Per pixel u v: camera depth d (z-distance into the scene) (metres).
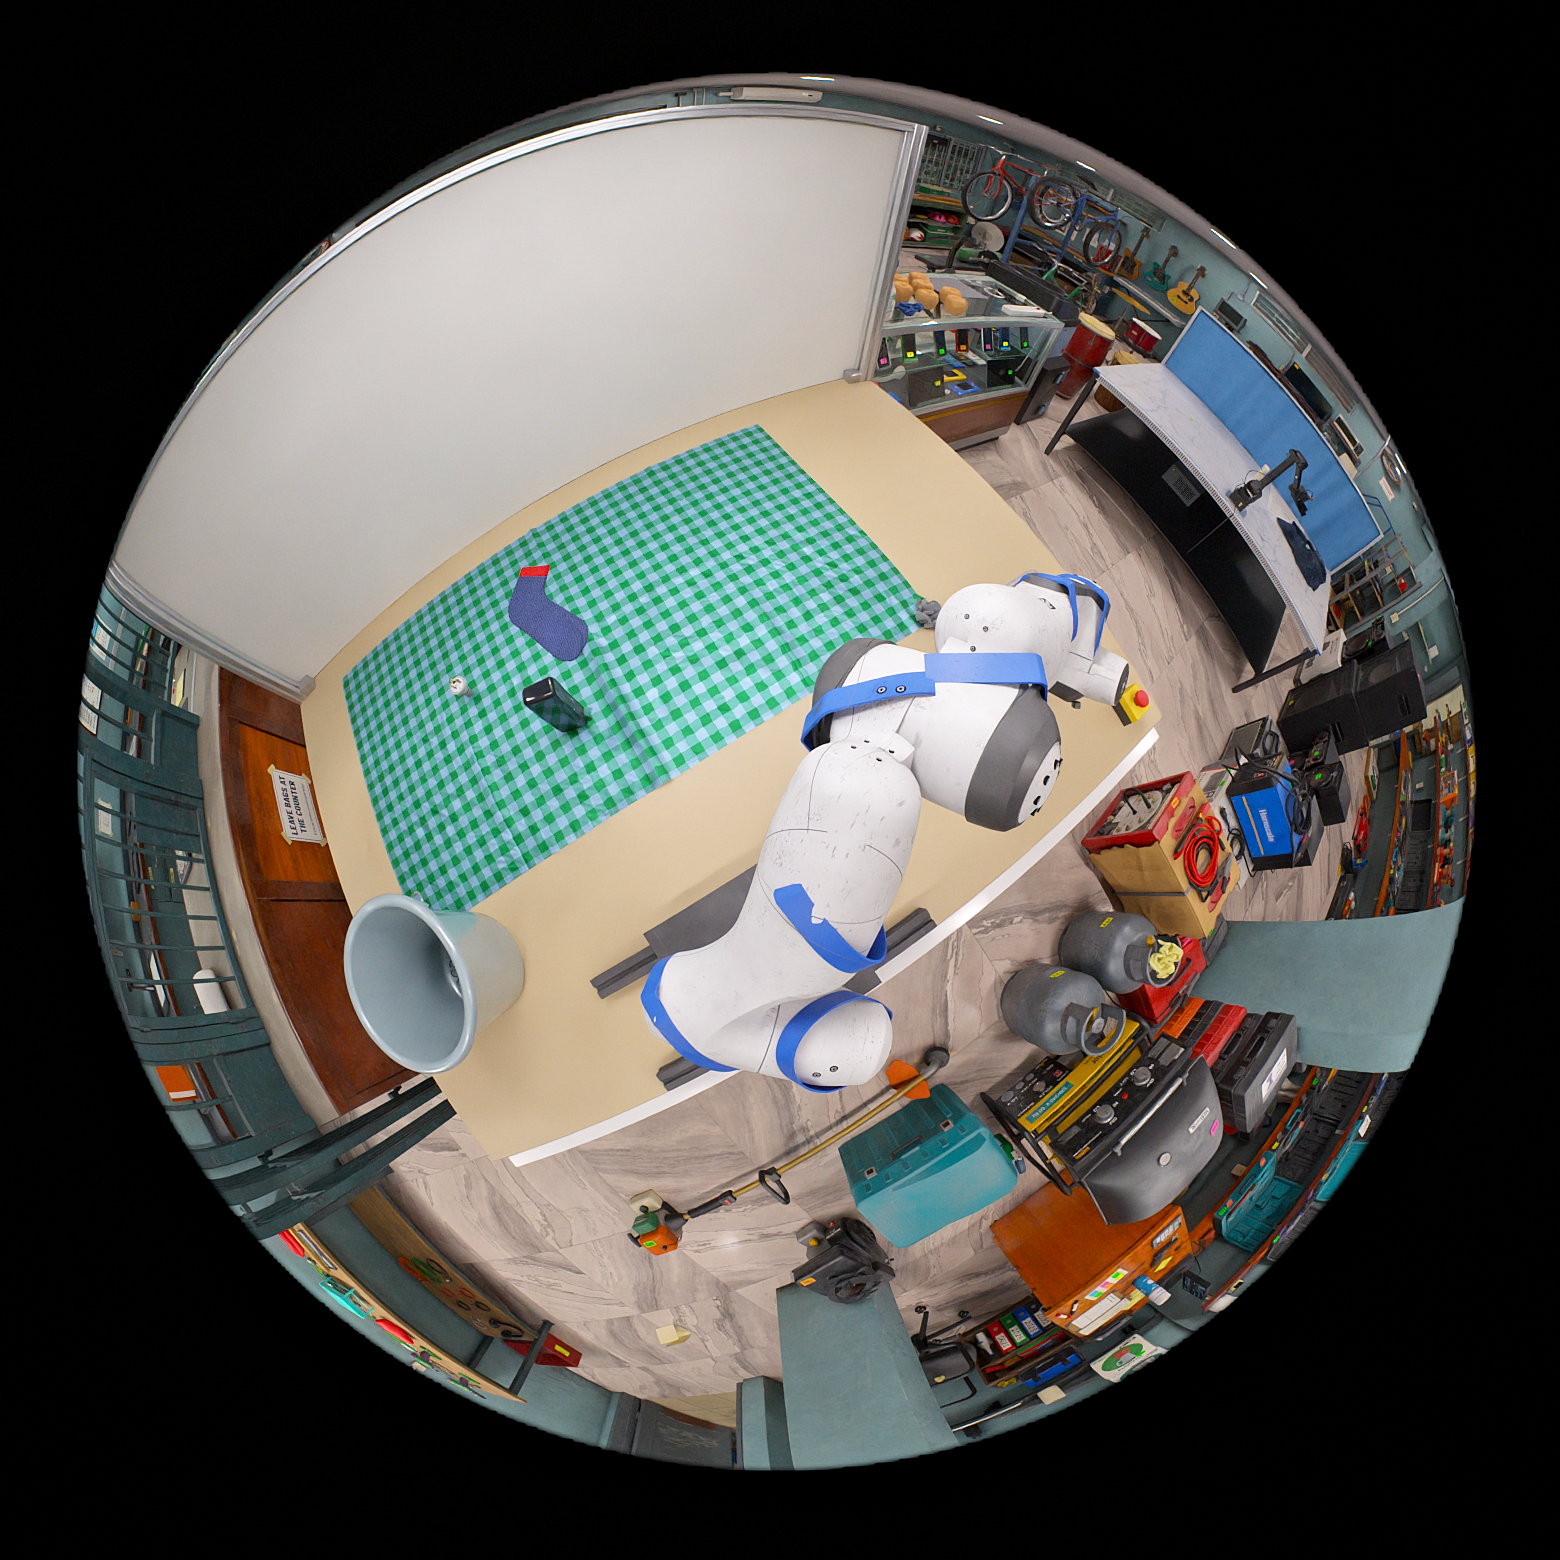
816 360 1.016
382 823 0.832
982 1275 1.312
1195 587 2.099
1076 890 1.723
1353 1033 0.482
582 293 0.539
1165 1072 0.973
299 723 1.175
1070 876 1.733
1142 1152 0.791
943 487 1.048
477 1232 1.256
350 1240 0.764
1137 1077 1.018
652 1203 1.343
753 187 0.412
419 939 0.716
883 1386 0.512
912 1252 1.367
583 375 0.739
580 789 0.869
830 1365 0.707
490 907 0.817
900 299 1.134
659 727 0.897
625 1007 0.797
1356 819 1.892
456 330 0.456
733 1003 0.380
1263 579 1.934
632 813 0.866
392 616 0.926
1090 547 2.069
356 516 0.652
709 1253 1.348
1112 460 1.969
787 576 0.970
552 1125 0.734
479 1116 0.722
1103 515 2.135
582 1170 1.415
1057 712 0.942
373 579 0.826
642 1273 1.293
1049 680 0.416
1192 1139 0.724
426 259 0.262
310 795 1.110
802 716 0.913
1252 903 1.735
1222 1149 1.316
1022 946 1.674
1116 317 2.915
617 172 0.277
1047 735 0.306
